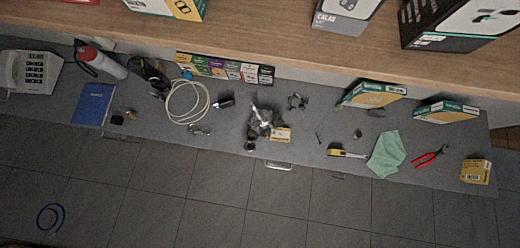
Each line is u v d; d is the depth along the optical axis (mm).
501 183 1557
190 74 761
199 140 725
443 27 234
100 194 1506
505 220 1485
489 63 279
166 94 772
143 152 1594
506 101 677
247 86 785
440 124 751
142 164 1568
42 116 744
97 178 1536
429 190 1538
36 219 1442
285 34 289
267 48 282
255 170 1565
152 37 285
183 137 727
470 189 688
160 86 718
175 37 285
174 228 1449
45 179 1532
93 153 1588
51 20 291
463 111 618
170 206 1488
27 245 1395
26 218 1457
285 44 284
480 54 283
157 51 753
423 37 254
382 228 1462
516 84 271
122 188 1519
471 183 694
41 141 1609
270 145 723
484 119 758
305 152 717
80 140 1615
